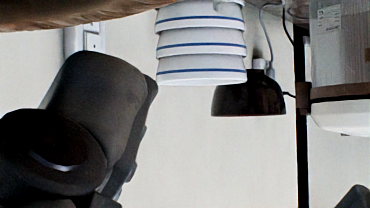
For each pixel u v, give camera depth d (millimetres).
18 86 814
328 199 2021
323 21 1189
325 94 1179
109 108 82
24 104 823
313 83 1244
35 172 67
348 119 1136
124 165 77
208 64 806
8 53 800
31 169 67
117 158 77
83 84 84
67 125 75
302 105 1289
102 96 83
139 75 92
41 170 67
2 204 68
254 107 949
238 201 1430
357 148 2403
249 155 1497
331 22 1167
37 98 846
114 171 77
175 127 1182
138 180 1062
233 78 817
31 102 835
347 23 1136
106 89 85
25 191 66
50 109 80
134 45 1066
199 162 1265
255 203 1519
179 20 811
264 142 1587
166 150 1149
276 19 1700
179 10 814
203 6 810
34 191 66
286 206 1716
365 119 1112
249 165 1495
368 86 1102
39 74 851
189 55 811
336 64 1156
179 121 1197
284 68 1743
